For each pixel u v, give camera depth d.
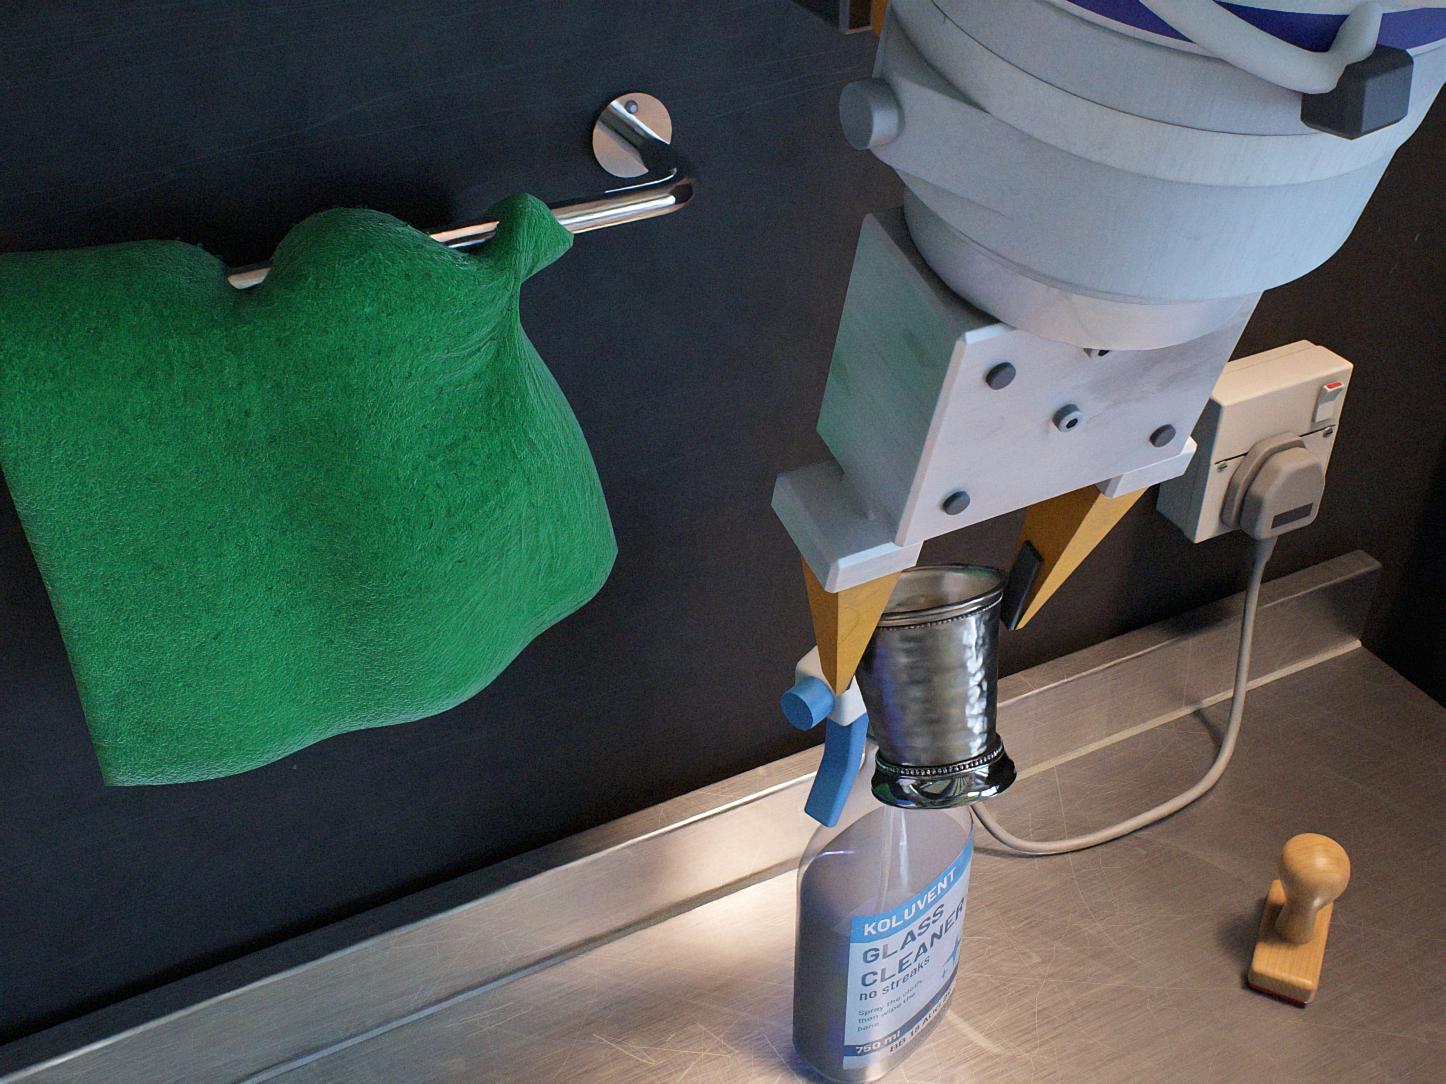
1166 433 0.347
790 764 0.782
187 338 0.445
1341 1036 0.720
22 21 0.462
